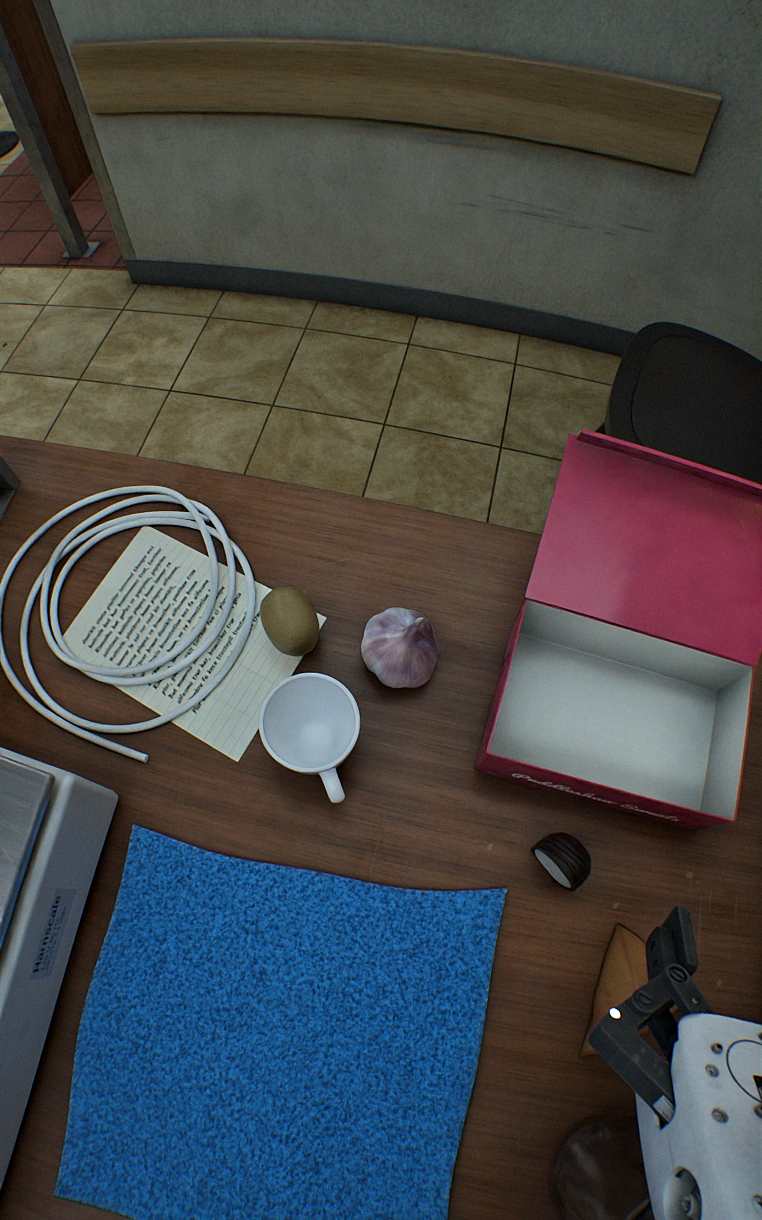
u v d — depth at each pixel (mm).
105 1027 384
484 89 1180
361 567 523
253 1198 340
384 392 1745
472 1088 366
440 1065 373
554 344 1811
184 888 424
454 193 1464
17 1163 349
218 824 446
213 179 1567
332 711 462
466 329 1839
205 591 518
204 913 418
